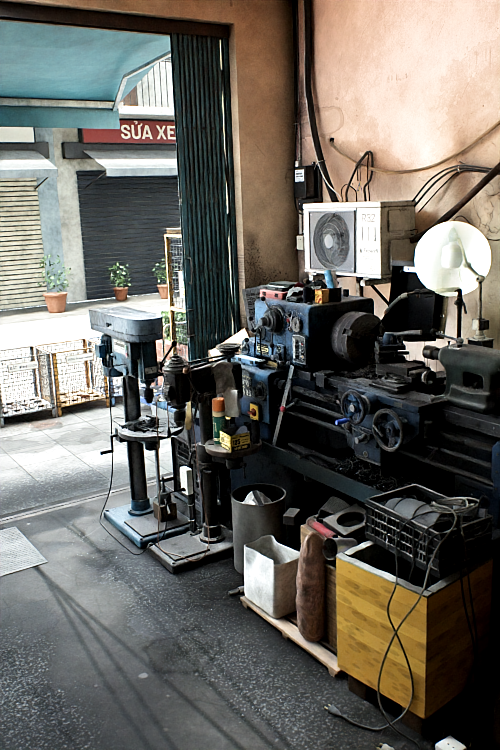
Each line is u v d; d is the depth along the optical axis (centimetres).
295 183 489.0
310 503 373.6
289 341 372.7
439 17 384.5
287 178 502.0
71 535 418.6
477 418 281.9
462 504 257.4
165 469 517.9
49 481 503.4
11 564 385.7
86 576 371.1
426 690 244.3
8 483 502.5
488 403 287.7
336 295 364.9
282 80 487.3
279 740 252.3
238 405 378.3
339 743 249.8
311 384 368.9
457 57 379.0
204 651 304.8
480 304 329.6
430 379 308.2
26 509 457.5
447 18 380.4
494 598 283.5
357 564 259.2
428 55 394.5
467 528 249.2
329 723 259.7
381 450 312.5
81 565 382.8
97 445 576.1
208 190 482.8
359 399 303.8
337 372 367.8
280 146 494.8
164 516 416.9
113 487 488.2
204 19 449.8
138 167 1369.5
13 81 515.1
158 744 252.6
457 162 389.5
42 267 1325.7
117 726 262.2
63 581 366.9
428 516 250.6
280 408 366.0
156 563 382.0
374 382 323.1
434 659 244.6
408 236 404.8
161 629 322.0
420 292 343.0
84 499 468.5
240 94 471.8
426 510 253.7
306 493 371.9
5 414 636.9
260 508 355.5
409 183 420.1
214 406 366.4
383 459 313.8
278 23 478.6
